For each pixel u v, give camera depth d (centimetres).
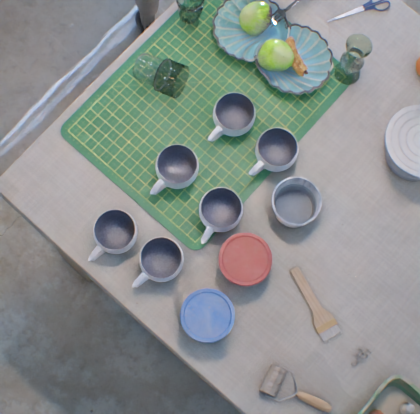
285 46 204.9
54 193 204.2
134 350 280.3
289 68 212.7
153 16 294.7
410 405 188.7
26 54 306.1
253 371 194.8
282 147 207.2
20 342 279.8
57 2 311.8
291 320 198.0
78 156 206.7
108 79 211.7
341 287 200.4
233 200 201.8
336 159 208.4
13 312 282.3
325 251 202.5
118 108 209.8
